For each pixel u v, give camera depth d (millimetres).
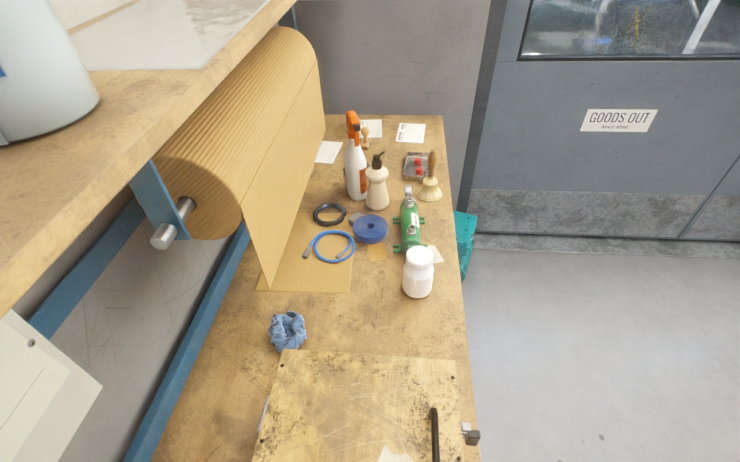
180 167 477
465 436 533
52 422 479
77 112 265
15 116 238
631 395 1574
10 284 171
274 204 649
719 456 1402
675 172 1901
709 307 1870
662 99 1659
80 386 519
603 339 1764
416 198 1178
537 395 1588
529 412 1539
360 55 1521
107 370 598
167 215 464
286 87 717
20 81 232
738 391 1570
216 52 370
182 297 797
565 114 1745
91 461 573
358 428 521
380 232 1033
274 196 648
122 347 628
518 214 2176
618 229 2186
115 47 393
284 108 692
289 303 903
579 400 1567
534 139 1846
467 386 742
